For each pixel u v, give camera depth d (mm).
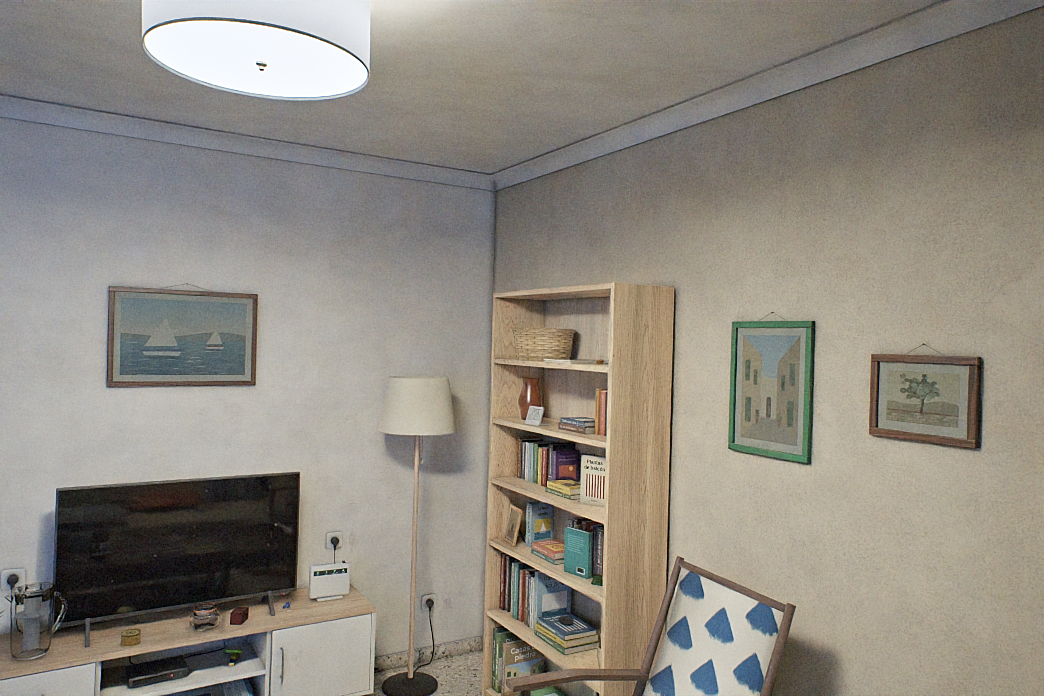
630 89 2773
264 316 3695
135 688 3147
